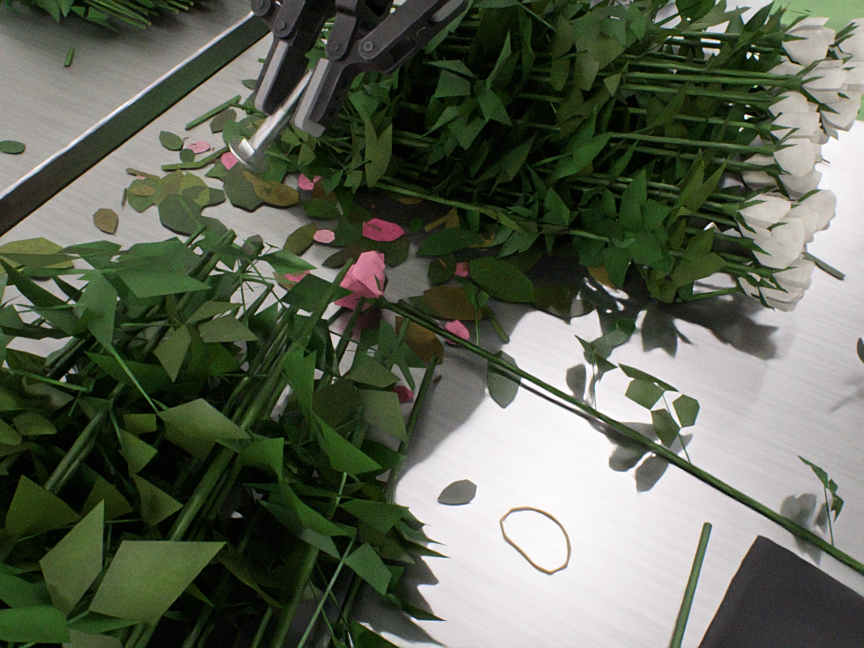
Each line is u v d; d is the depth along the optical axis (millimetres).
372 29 415
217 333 380
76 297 466
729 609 464
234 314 542
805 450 548
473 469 540
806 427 560
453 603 481
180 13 933
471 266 661
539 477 536
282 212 708
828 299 637
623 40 591
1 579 331
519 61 701
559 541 506
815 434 556
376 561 400
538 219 624
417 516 518
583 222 644
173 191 726
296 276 655
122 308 506
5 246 679
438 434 558
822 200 567
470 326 621
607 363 545
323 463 479
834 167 744
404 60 412
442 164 695
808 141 571
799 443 551
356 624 441
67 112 807
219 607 437
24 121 798
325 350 515
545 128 640
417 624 473
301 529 407
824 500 523
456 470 539
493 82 643
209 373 440
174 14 931
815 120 583
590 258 649
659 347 607
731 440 553
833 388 581
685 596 439
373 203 715
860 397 576
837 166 745
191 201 714
